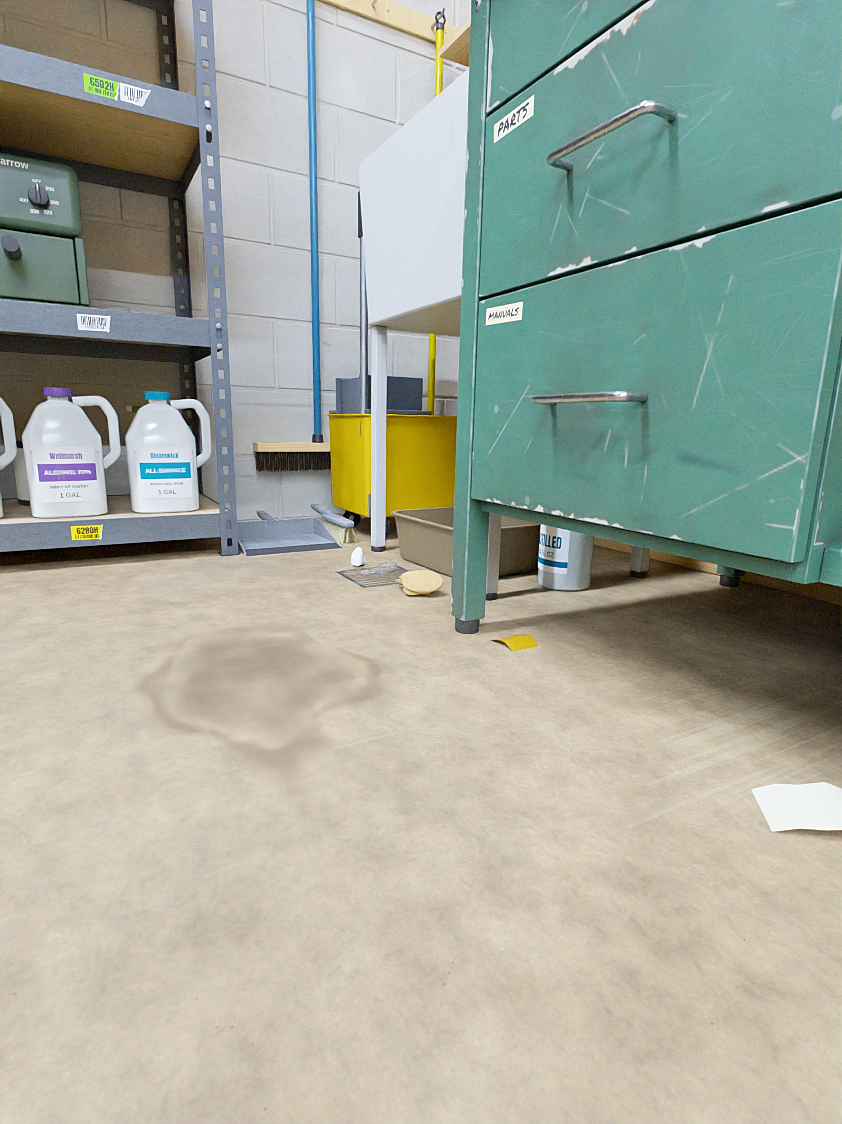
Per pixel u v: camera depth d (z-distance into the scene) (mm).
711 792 533
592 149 617
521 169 712
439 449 1664
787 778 557
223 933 376
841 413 467
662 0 534
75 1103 281
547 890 417
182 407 1423
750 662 835
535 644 880
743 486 510
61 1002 330
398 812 497
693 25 511
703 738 626
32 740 596
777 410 480
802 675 794
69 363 1597
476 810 502
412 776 548
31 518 1283
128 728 623
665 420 571
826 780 555
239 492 1881
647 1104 286
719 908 404
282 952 364
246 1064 300
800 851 461
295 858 442
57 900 399
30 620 946
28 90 1176
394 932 380
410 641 889
